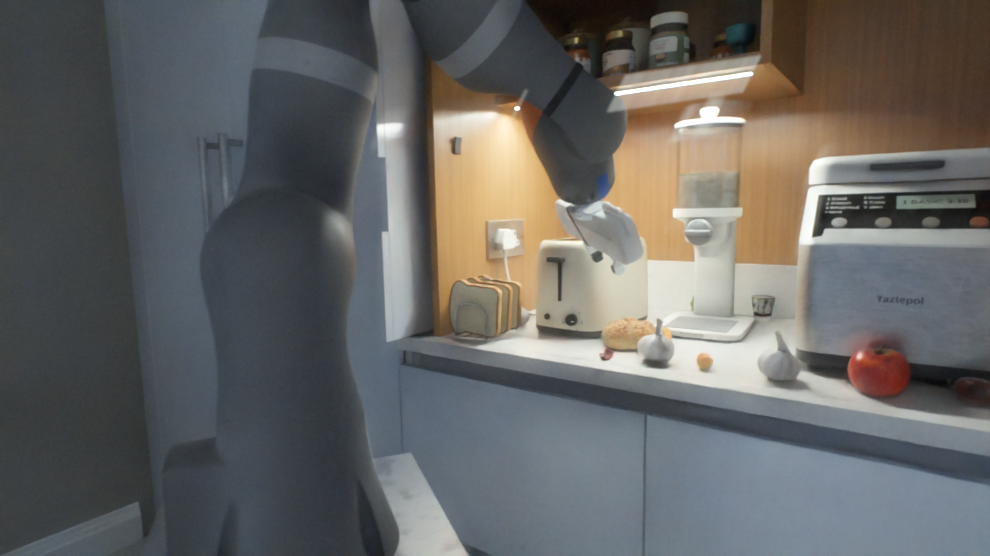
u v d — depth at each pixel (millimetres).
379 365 1230
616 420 905
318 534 613
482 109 1229
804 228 873
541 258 1158
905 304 779
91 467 1928
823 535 745
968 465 684
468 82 745
